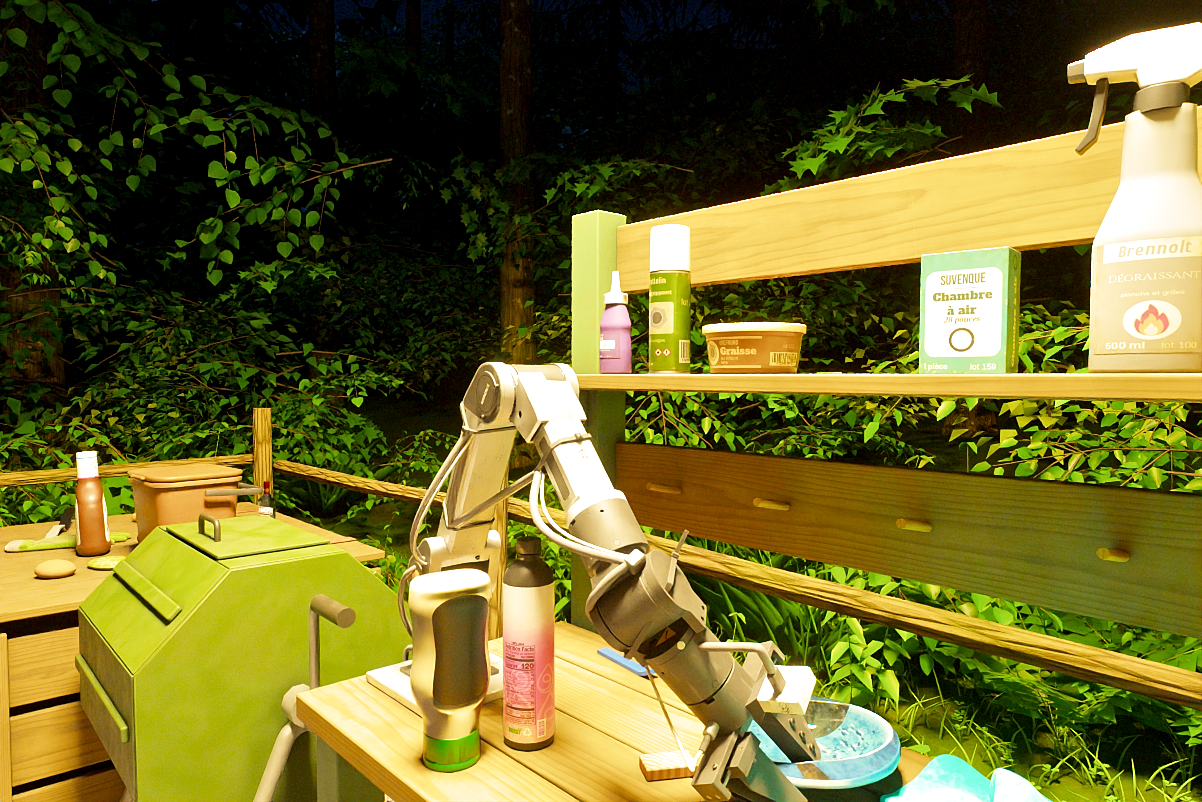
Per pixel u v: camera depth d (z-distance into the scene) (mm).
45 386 6742
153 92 10983
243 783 1140
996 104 2899
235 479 1736
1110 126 674
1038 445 2254
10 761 1363
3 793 1357
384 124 14009
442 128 12063
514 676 769
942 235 785
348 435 5222
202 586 1126
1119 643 2455
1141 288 584
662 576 619
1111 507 681
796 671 612
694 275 1030
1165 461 2741
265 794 1115
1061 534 711
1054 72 7373
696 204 6500
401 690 892
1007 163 737
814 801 683
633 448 1124
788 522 930
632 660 1020
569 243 5923
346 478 2218
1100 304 609
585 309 1142
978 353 680
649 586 610
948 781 710
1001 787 607
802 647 2815
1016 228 733
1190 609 641
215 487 1708
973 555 770
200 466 1823
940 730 2470
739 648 599
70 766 1439
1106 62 604
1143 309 584
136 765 1045
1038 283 9115
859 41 18975
